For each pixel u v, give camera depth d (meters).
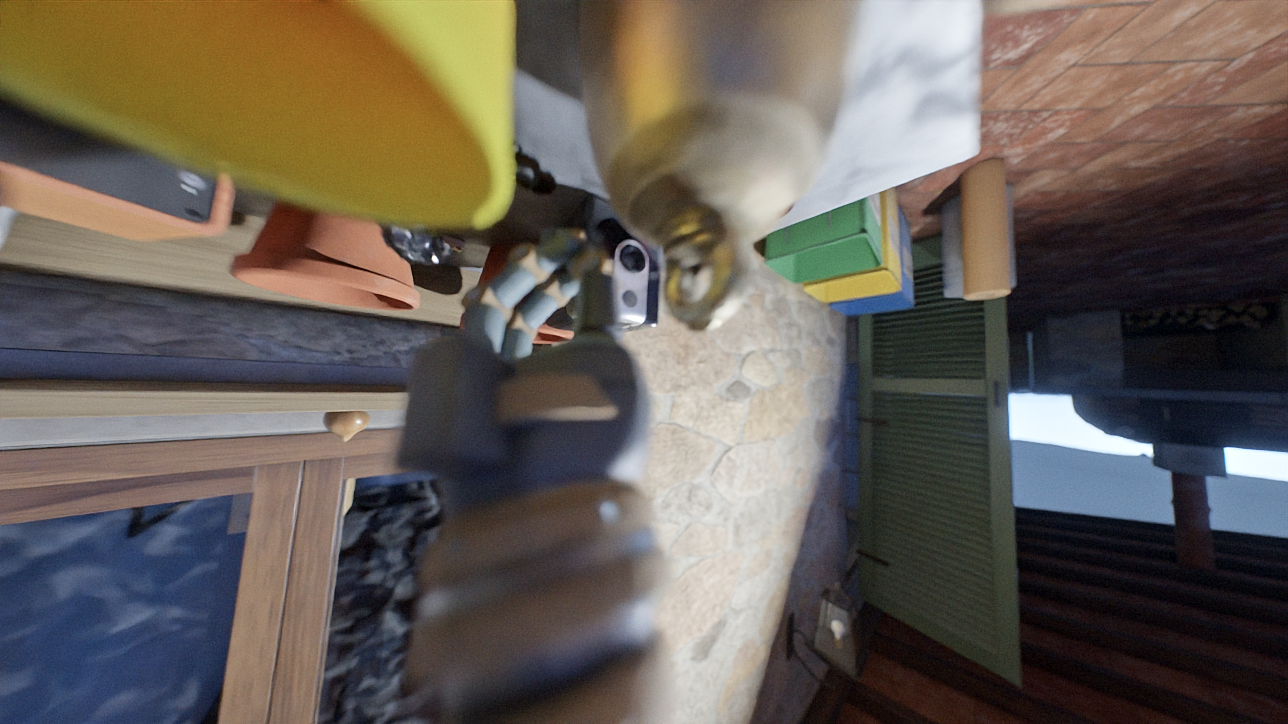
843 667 1.127
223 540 2.095
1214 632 1.957
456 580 0.055
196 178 0.181
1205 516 2.703
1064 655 1.820
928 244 1.759
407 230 0.185
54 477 0.354
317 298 0.294
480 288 0.121
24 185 0.140
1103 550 3.133
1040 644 2.021
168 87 0.059
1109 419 3.069
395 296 0.267
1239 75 0.836
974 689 1.699
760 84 0.081
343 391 0.294
